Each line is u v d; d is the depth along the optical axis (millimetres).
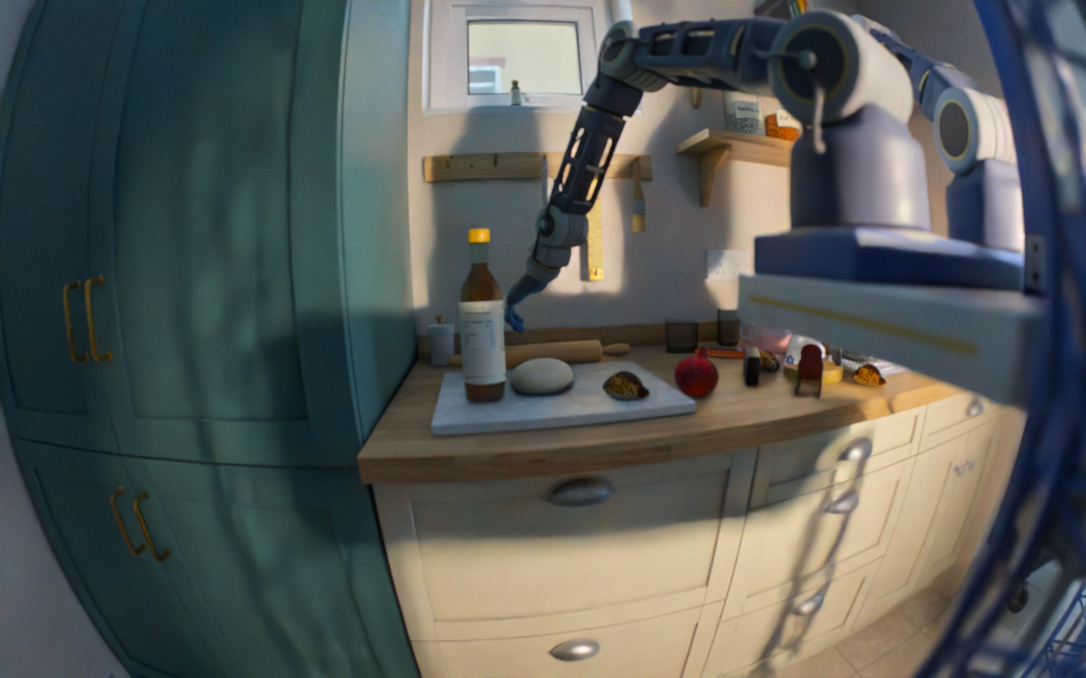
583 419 619
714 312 1195
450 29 1145
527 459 546
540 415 619
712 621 694
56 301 470
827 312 260
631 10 1018
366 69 596
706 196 1101
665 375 861
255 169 492
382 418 672
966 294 168
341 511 577
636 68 538
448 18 1137
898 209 237
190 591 580
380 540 599
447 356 1027
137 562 568
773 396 680
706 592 675
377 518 605
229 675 626
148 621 595
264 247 512
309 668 641
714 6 1031
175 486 545
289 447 554
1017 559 75
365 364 622
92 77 400
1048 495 67
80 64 392
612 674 705
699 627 693
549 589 643
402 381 900
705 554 665
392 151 843
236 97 468
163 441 531
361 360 602
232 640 616
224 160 483
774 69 303
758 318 367
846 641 876
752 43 328
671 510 638
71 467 514
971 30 581
